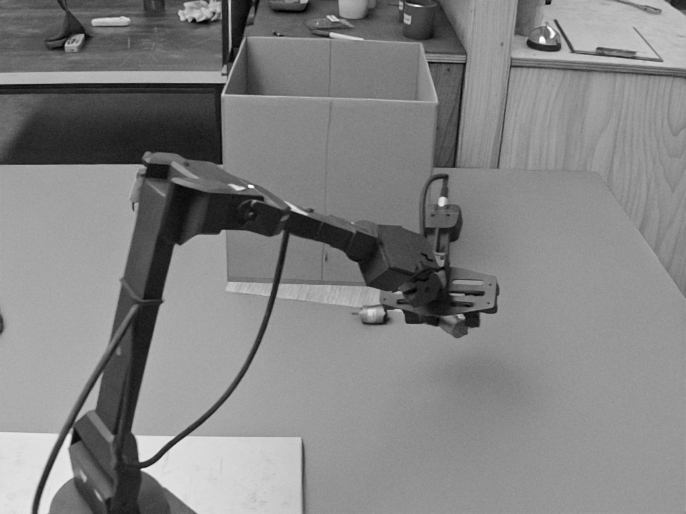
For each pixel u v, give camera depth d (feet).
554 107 6.536
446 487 3.348
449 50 6.322
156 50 8.332
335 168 4.242
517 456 3.511
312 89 5.098
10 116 12.997
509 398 3.840
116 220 5.160
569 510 3.249
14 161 11.521
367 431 3.621
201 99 13.781
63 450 3.373
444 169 5.974
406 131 4.138
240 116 4.101
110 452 2.548
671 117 6.592
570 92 6.473
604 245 5.116
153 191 2.374
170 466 3.332
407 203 4.339
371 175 4.261
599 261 4.944
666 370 4.048
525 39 6.715
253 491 3.238
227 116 4.100
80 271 4.639
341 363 4.025
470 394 3.857
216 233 2.374
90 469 2.661
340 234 2.826
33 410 3.632
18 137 12.264
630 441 3.602
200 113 13.232
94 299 4.406
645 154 6.758
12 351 3.988
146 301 2.402
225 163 4.230
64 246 4.868
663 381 3.972
